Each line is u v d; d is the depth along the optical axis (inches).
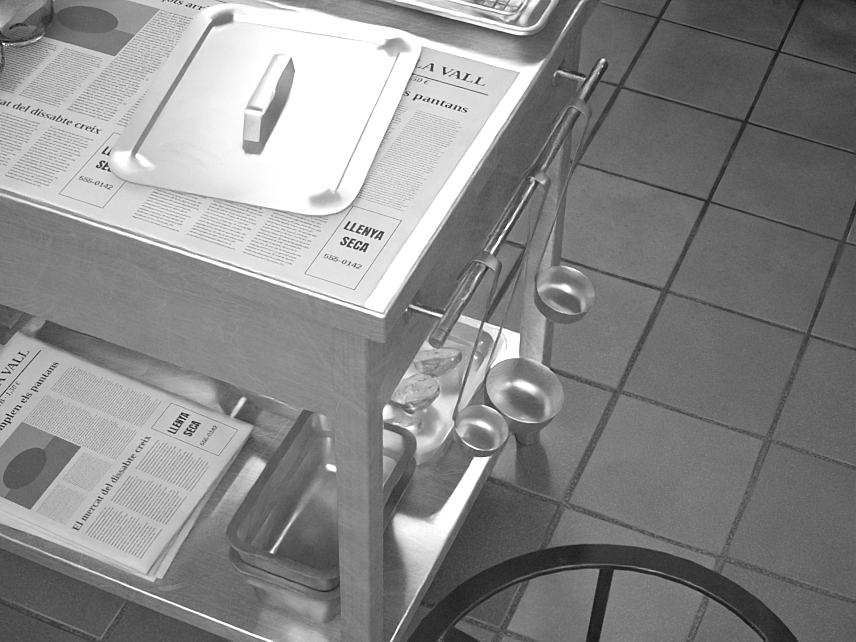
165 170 69.64
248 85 73.60
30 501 90.08
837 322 113.15
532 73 74.65
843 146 126.00
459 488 92.87
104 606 96.51
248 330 69.95
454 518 91.44
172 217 67.80
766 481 103.62
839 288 115.41
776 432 106.36
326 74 74.20
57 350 97.76
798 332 112.61
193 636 95.23
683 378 109.45
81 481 91.10
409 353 73.11
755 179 123.15
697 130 126.90
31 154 70.42
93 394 95.46
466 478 93.36
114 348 99.67
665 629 96.04
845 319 113.36
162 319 71.82
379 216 68.00
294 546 87.81
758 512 101.94
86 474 91.45
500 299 114.31
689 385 109.03
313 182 69.23
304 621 86.67
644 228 119.25
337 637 86.03
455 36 76.45
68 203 68.32
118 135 71.31
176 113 72.22
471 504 93.24
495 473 103.81
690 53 133.55
